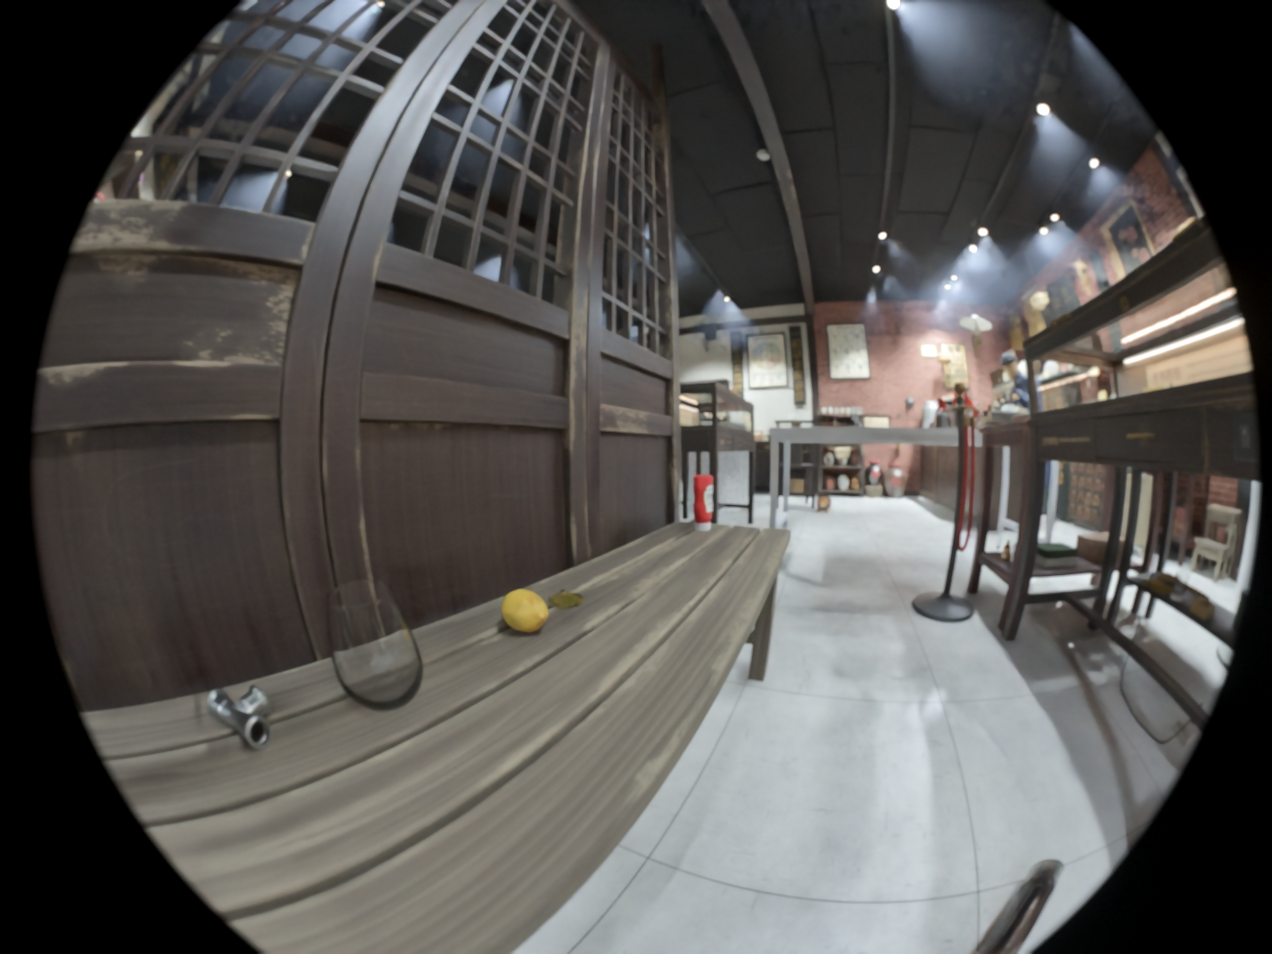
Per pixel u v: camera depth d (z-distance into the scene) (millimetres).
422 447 420
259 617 203
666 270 1085
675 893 271
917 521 2726
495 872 93
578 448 693
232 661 156
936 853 194
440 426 445
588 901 251
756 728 686
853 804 391
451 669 297
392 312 357
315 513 272
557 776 182
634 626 428
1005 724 398
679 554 749
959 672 676
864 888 196
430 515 432
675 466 1117
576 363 677
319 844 57
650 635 404
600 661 344
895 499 4114
